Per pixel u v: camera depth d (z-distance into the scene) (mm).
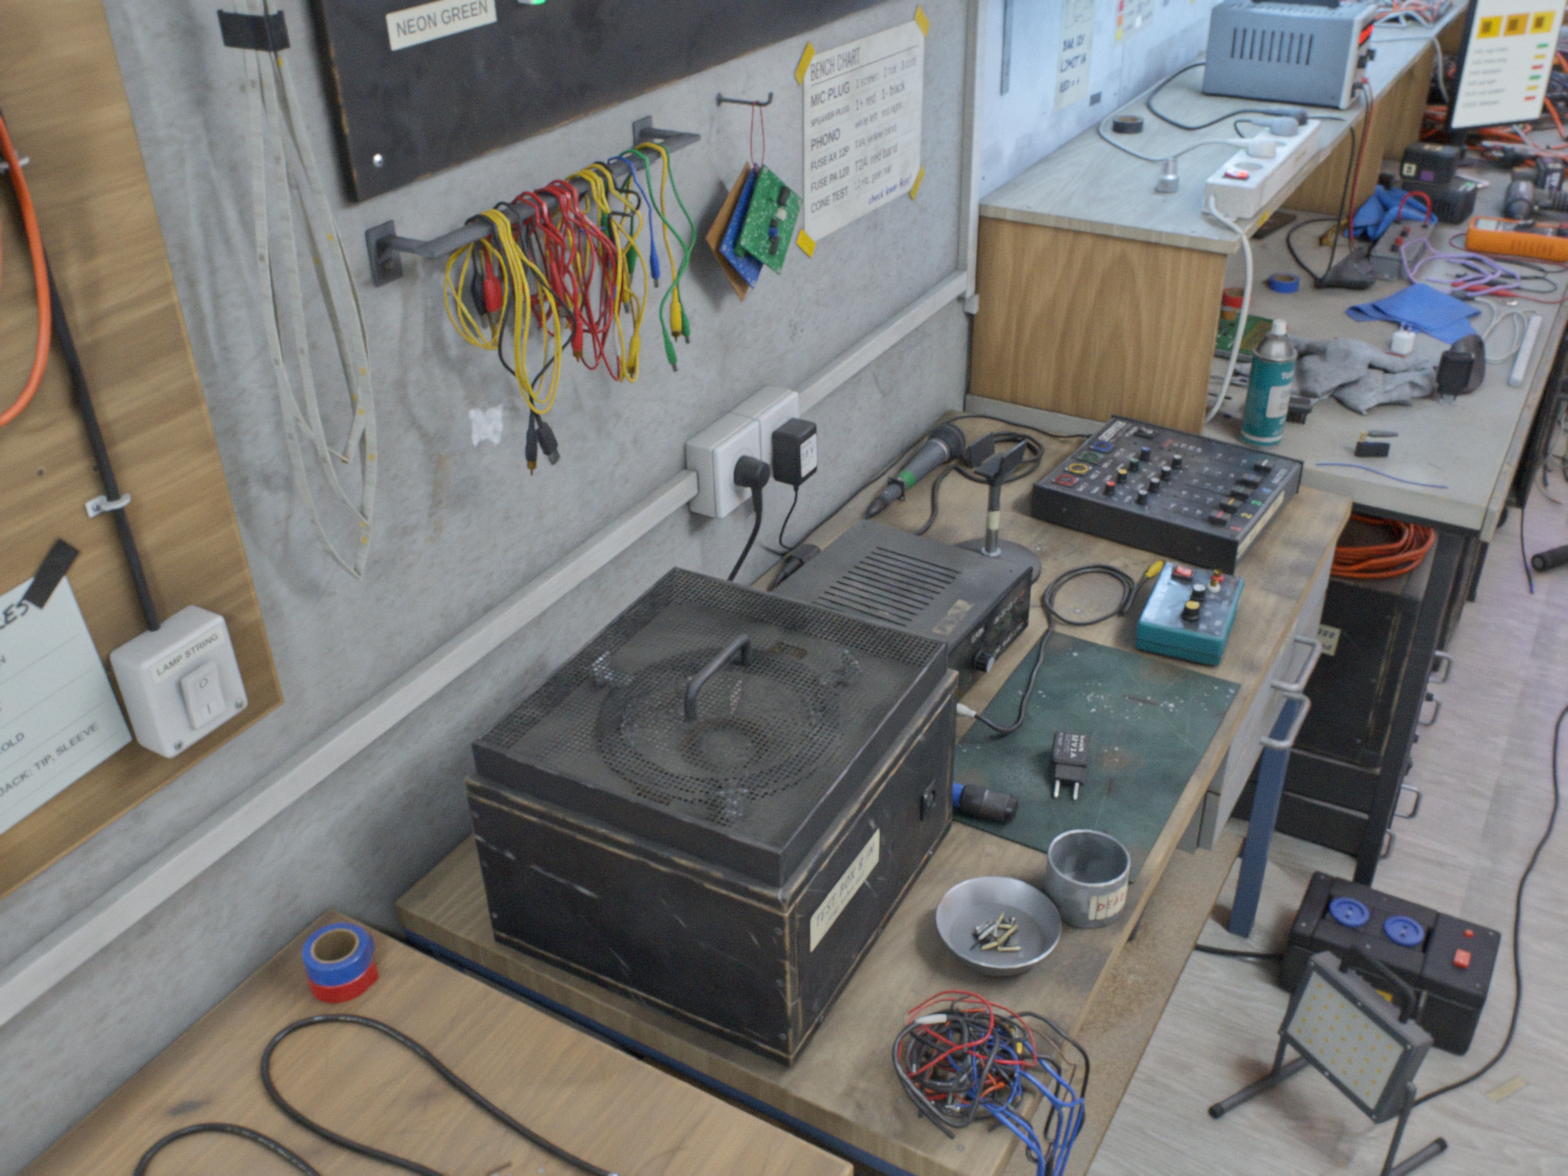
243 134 969
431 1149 1032
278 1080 1087
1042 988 1209
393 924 1331
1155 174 2143
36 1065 1017
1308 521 1857
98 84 850
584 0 1210
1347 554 2251
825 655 1241
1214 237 1898
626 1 1258
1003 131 2067
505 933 1249
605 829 1109
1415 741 2651
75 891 1009
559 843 1143
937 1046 1103
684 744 1142
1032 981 1216
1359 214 2803
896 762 1183
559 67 1205
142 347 923
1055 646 1628
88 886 1018
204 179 952
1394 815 2393
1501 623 3057
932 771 1276
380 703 1216
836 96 1642
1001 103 2035
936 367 2097
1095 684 1565
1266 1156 1976
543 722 1226
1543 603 3118
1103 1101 1823
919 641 1255
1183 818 1386
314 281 1055
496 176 1194
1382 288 2544
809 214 1659
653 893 1114
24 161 809
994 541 1751
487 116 1146
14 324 844
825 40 1592
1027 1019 1181
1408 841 2499
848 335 1826
